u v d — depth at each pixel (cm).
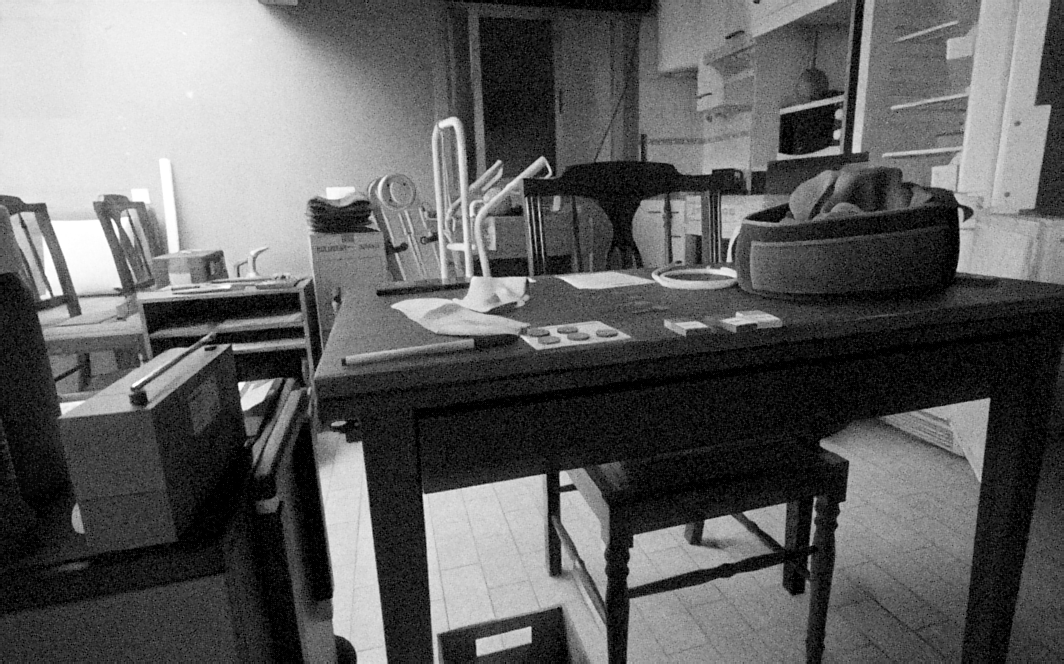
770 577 130.1
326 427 224.7
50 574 42.5
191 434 49.1
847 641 111.2
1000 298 66.1
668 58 363.5
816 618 101.9
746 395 59.1
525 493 170.2
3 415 50.7
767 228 66.2
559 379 50.6
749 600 123.1
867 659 106.8
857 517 152.4
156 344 201.3
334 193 350.9
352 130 349.7
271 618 57.6
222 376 57.6
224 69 324.2
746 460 93.2
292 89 335.9
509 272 393.3
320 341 240.4
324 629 89.4
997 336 69.5
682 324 55.0
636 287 81.8
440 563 138.9
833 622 116.1
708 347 54.4
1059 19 154.2
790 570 122.7
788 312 62.3
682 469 90.2
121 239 257.0
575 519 155.8
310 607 79.7
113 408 42.6
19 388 51.4
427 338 56.0
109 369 258.8
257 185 341.3
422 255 235.9
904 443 194.8
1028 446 73.7
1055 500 157.5
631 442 56.3
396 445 49.5
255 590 53.8
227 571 46.4
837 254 63.3
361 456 198.3
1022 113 112.7
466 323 59.3
